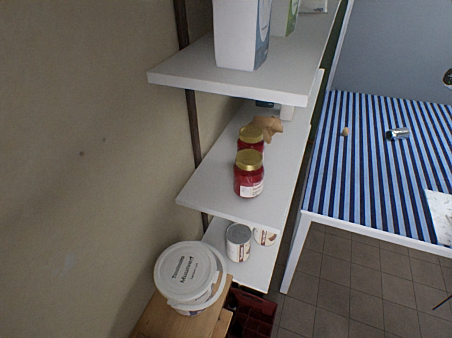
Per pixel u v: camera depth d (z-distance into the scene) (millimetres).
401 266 1856
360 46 1764
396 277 1797
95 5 306
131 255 507
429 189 1207
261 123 750
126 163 427
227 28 366
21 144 264
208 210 583
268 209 577
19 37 240
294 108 833
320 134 1554
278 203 589
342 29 1712
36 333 337
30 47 251
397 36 1659
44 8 255
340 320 1600
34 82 262
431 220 1072
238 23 355
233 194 612
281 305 1669
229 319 829
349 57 1829
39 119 275
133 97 405
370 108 1783
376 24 1657
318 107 2499
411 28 1609
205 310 608
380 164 1343
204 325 585
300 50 468
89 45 311
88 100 328
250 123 793
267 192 615
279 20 511
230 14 352
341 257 1913
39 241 309
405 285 1755
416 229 1044
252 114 889
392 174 1286
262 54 403
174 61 434
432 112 1733
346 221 1077
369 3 1602
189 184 639
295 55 449
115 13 336
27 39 247
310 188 1221
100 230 406
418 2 1521
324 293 1722
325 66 2242
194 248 586
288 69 401
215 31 376
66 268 359
